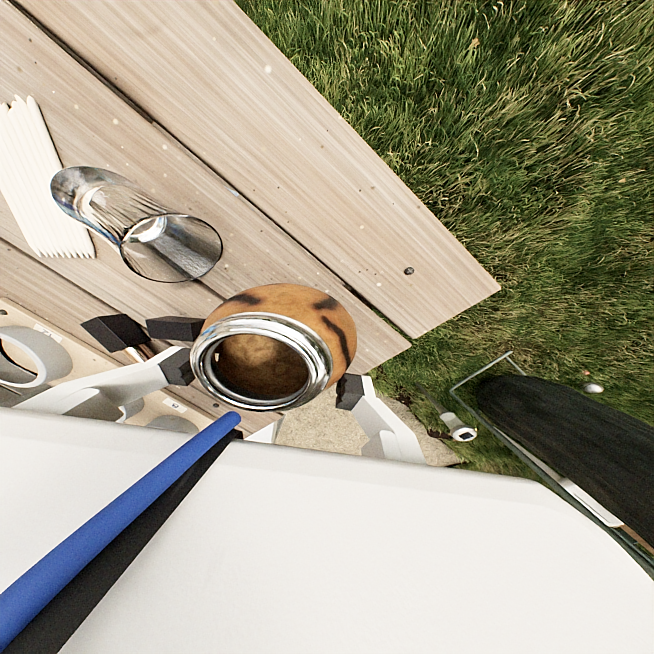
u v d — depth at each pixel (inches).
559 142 22.81
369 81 23.00
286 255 5.17
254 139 4.28
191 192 4.75
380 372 38.57
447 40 19.46
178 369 2.99
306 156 4.33
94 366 6.89
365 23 20.73
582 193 24.83
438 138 24.53
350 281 5.33
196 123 4.24
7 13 3.78
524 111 22.09
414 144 24.93
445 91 21.98
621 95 21.82
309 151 4.29
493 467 47.24
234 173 4.55
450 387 37.33
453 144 24.15
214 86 3.99
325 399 42.38
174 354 3.21
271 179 4.54
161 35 3.76
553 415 24.05
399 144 25.03
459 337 34.12
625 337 31.08
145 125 4.30
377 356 6.17
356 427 45.01
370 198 4.55
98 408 2.33
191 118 4.21
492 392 31.78
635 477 16.98
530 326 32.85
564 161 24.52
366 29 21.16
